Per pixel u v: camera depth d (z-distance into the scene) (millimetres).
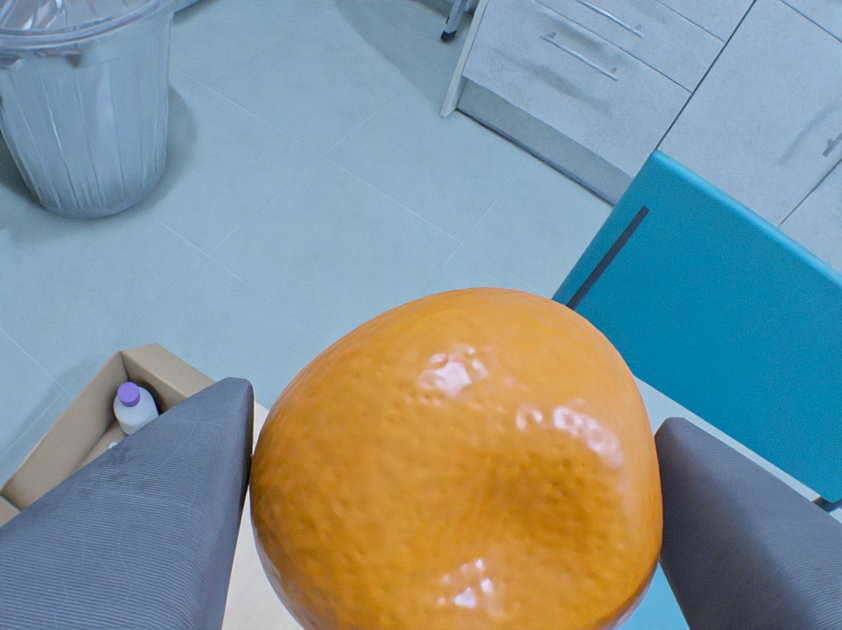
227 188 1356
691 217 436
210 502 62
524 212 1539
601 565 71
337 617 69
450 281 1367
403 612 67
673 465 89
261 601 284
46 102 918
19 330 1057
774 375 483
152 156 1215
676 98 1282
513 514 72
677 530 84
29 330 1063
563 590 71
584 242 1536
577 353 74
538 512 72
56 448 859
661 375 543
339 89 1626
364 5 1887
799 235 1328
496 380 68
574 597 71
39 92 896
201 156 1388
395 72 1723
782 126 1185
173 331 1144
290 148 1466
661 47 1220
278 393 1134
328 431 70
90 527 52
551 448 68
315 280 1284
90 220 1224
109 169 1125
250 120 1487
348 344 77
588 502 70
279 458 74
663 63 1243
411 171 1519
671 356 524
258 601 284
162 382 916
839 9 967
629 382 79
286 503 71
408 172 1515
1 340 1036
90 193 1154
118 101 1001
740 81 1174
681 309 490
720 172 1342
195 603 51
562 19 1295
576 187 1641
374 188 1460
